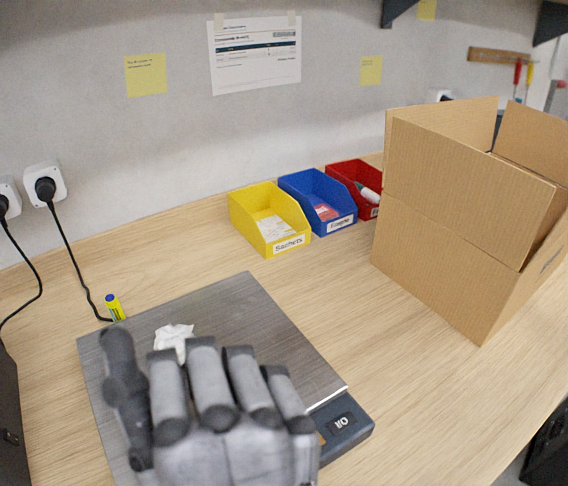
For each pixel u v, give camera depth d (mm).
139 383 277
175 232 774
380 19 755
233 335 489
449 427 445
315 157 906
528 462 1146
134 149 642
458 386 494
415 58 885
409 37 831
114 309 514
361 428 405
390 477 397
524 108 674
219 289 557
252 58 662
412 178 532
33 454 391
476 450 417
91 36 480
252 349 337
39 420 431
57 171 542
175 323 503
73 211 636
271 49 670
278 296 635
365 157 968
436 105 585
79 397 466
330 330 578
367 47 787
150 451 259
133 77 561
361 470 406
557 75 1385
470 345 551
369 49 793
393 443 432
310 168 859
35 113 498
